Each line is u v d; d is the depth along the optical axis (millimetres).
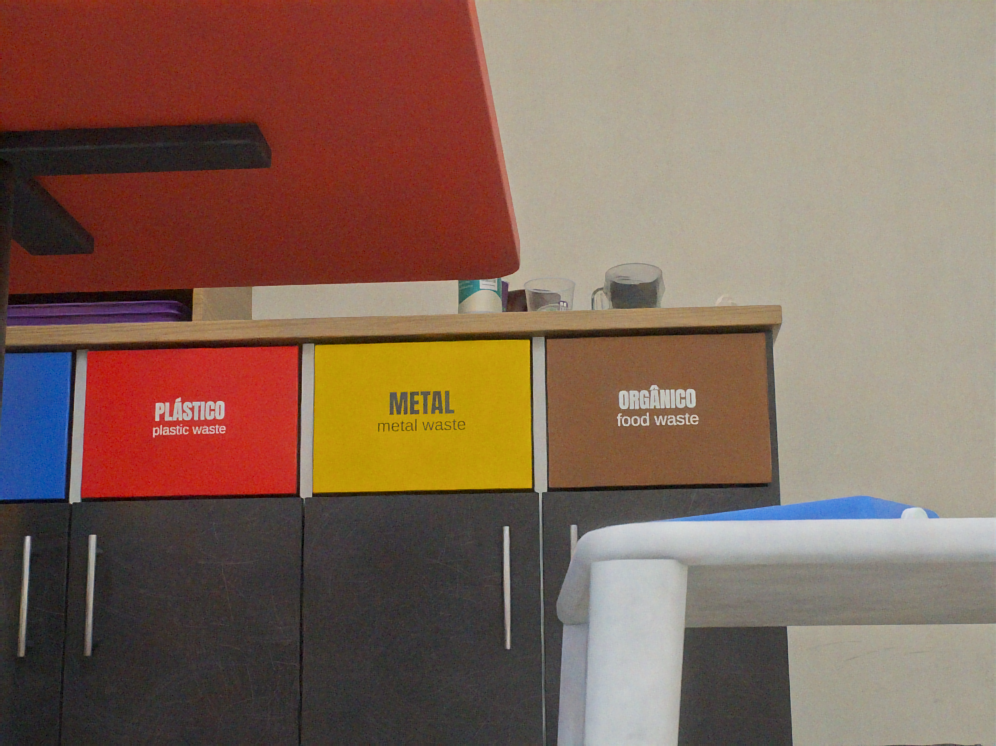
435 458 2401
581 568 876
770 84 2988
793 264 2910
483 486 2388
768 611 1101
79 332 2462
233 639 2358
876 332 2873
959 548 832
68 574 2406
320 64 986
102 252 1339
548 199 2967
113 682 2356
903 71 2976
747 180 2950
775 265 2912
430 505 2382
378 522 2382
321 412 2428
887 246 2906
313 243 1323
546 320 2418
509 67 3029
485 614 2342
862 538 833
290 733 2323
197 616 2369
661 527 837
